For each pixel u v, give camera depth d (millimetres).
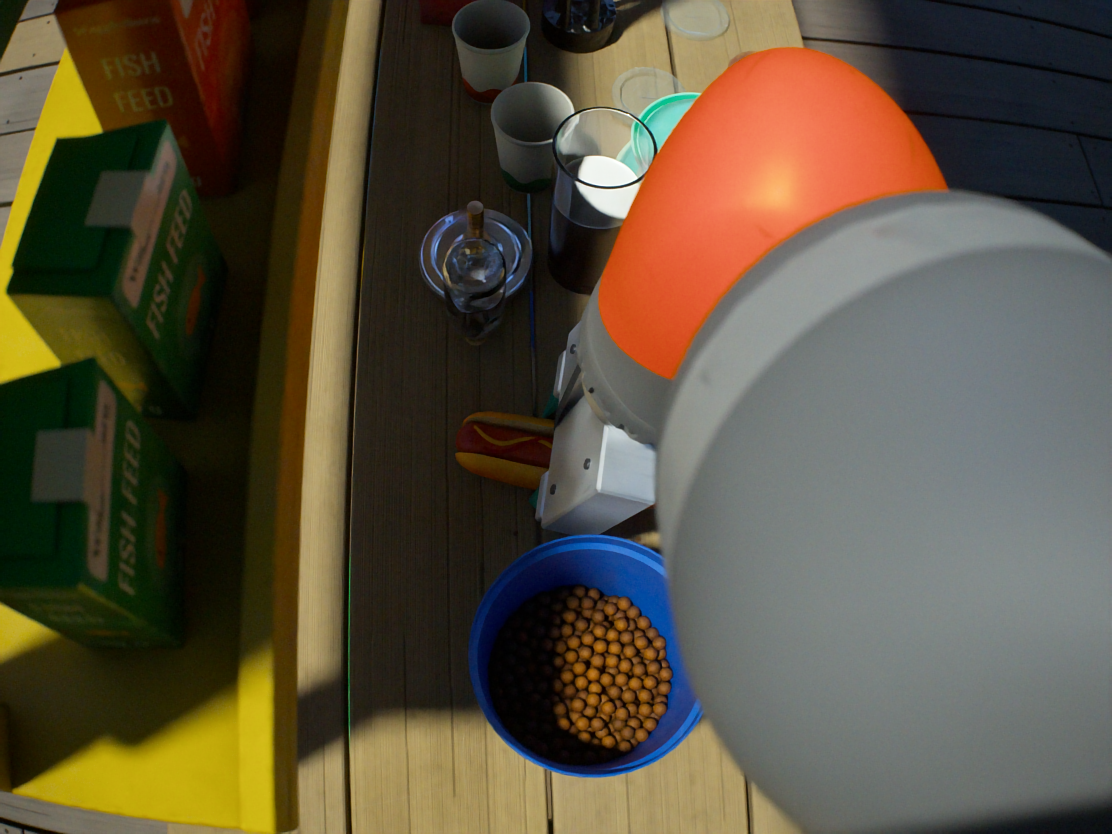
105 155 271
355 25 805
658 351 380
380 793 568
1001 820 129
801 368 169
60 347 285
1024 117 1855
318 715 584
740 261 317
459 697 596
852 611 142
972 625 129
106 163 270
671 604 197
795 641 149
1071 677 119
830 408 159
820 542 149
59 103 396
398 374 679
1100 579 119
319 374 675
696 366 211
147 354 289
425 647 607
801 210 304
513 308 704
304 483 643
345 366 678
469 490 650
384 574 623
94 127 390
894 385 153
